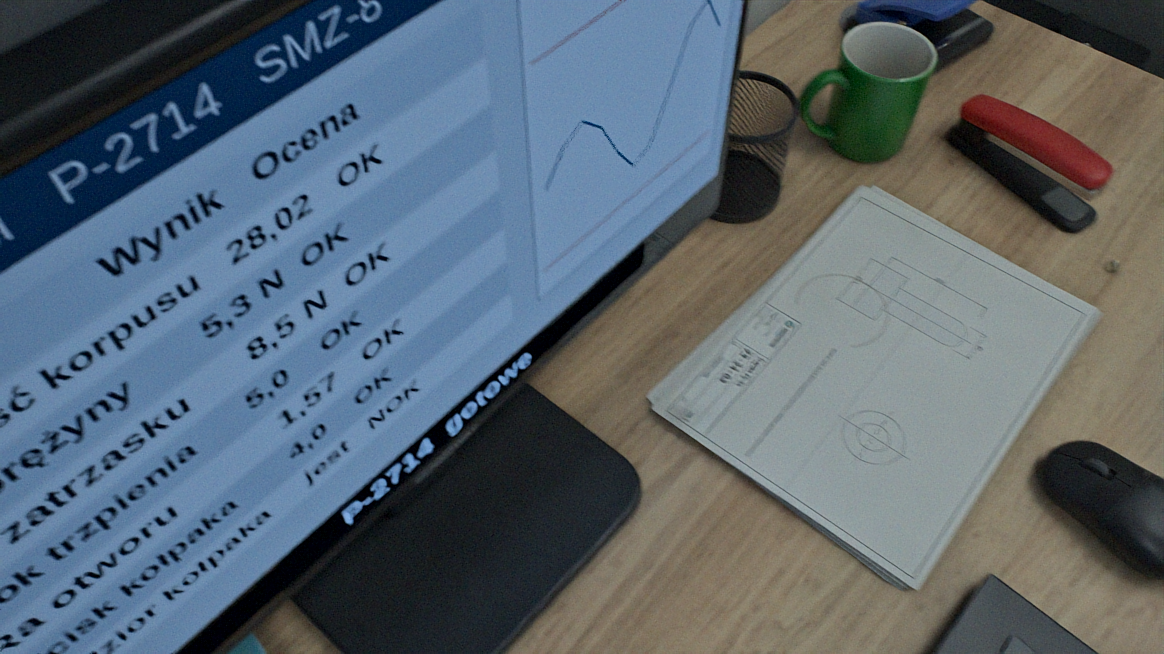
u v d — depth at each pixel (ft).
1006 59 3.097
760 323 2.430
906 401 2.289
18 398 0.995
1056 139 2.592
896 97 2.599
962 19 3.139
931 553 2.059
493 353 1.757
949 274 2.524
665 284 2.543
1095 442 2.162
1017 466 2.215
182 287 1.086
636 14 1.503
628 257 1.991
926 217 2.666
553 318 1.875
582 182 1.664
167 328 1.103
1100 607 2.015
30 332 0.963
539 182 1.555
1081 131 2.892
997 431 2.239
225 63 0.966
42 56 0.892
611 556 2.087
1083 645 1.914
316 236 1.212
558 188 1.612
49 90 0.864
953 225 2.665
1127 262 2.582
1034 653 1.886
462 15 1.197
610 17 1.452
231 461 1.331
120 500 1.200
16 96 0.858
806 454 2.204
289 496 1.493
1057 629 1.928
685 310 2.490
